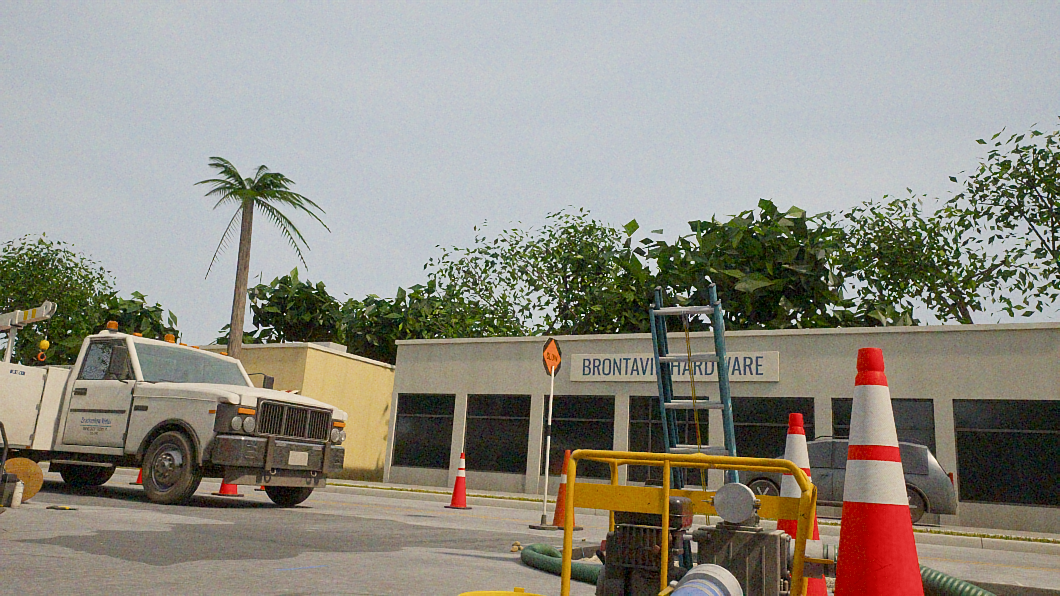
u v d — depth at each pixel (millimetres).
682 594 1219
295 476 9216
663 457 2225
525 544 6458
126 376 10328
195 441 8482
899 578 1793
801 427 3613
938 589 2039
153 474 8720
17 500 6652
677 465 2679
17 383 9333
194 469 8479
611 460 2688
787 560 2233
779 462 2107
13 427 9281
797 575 2019
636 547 2223
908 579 1798
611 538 2357
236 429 8460
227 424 8442
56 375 9790
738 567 2176
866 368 1978
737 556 2183
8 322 10700
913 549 1838
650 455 2240
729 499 2150
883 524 1836
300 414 9365
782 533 2322
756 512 2370
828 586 6245
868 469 1890
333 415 9888
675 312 4683
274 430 8961
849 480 1925
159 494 8538
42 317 10485
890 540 1822
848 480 1929
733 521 2132
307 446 9265
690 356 4744
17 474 7231
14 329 10757
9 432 9232
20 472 7246
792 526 3462
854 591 1823
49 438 9675
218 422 8442
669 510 2327
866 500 1869
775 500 2549
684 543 5067
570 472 2310
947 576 2059
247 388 9014
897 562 1805
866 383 1963
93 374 9918
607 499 2258
